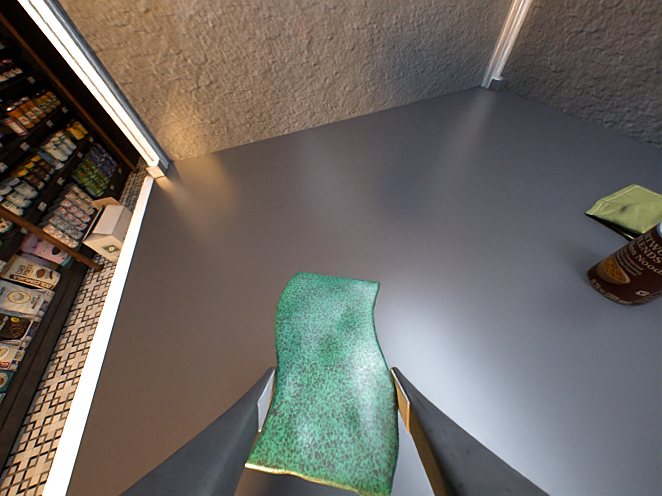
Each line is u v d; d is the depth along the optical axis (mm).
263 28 581
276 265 445
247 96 677
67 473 281
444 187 542
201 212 568
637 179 500
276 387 116
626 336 314
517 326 335
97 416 313
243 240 495
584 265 385
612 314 334
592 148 583
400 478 250
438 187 544
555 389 286
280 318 140
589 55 621
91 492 266
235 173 665
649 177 500
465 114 761
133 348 368
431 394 294
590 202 471
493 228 452
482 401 285
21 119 1450
